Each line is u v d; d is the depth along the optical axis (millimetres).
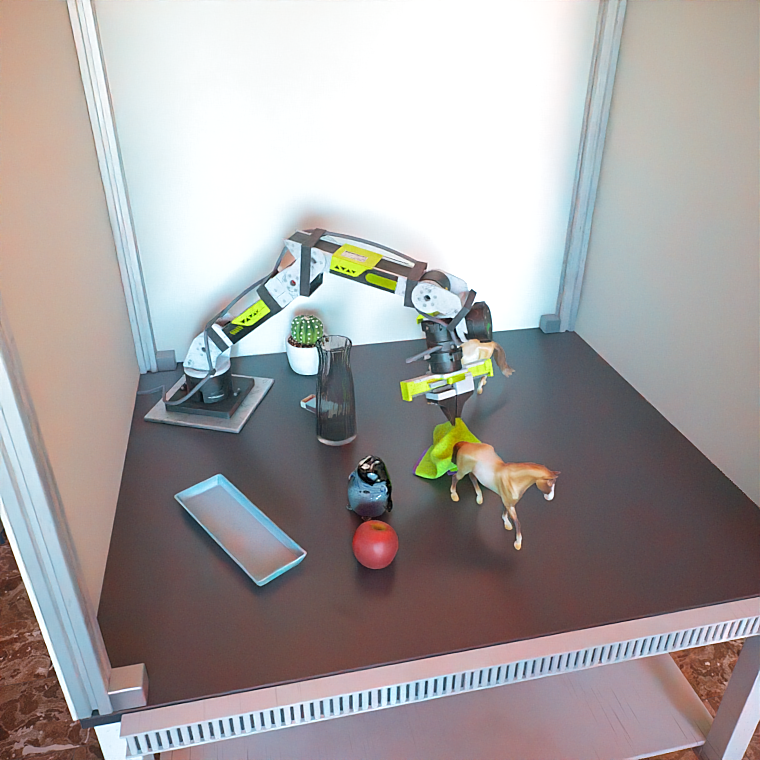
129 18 1254
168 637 932
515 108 1483
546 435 1348
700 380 1281
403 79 1406
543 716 1334
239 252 1510
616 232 1511
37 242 866
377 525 1040
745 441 1179
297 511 1154
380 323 1670
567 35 1431
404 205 1537
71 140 1116
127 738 817
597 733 1304
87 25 1212
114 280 1365
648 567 1044
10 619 1827
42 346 841
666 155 1311
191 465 1264
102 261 1265
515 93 1467
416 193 1529
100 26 1251
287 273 1214
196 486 1181
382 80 1398
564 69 1464
